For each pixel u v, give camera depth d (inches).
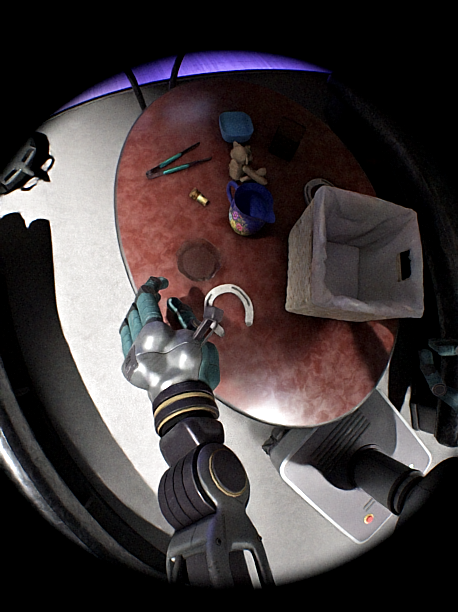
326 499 33.14
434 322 50.60
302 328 25.28
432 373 19.36
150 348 12.25
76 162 44.80
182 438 9.87
